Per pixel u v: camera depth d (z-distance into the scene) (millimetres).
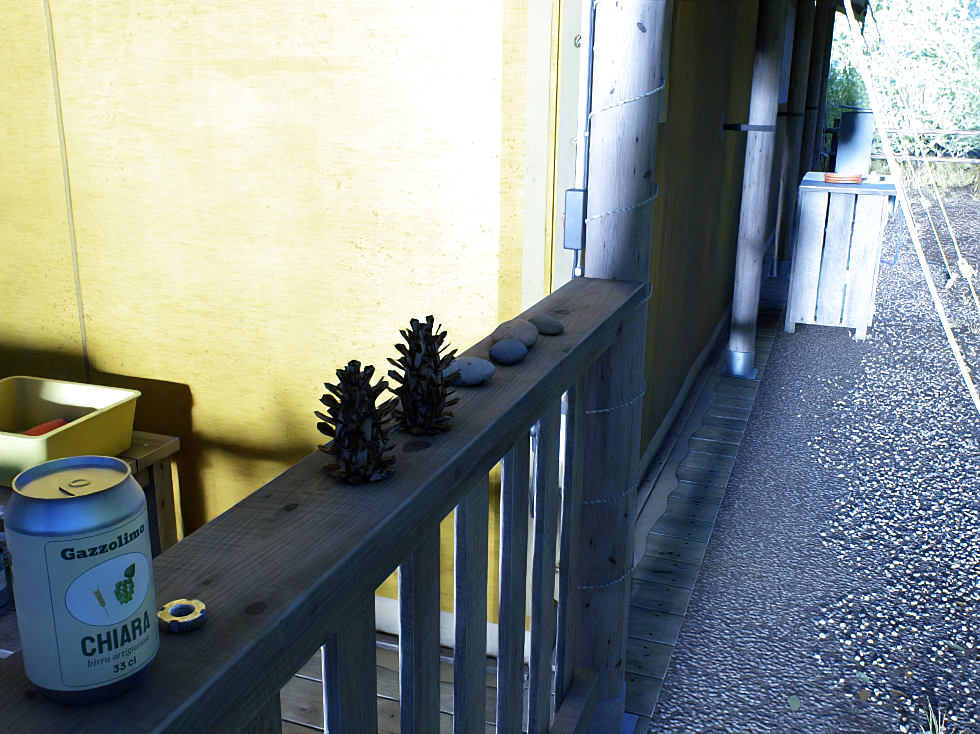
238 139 1986
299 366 2084
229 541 658
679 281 3391
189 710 489
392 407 765
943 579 2498
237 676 528
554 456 1446
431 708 1060
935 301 1461
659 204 2830
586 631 1770
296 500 724
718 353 4526
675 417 3634
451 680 2038
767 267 6807
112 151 2108
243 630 552
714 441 3450
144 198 2112
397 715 1927
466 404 948
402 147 1863
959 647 2191
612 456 1663
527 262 1836
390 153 1875
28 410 2161
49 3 2060
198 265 2106
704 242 3940
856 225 4740
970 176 13761
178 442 2155
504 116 1779
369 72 1846
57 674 470
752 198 4019
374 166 1895
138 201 2119
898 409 3810
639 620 2284
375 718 917
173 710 481
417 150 1853
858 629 2258
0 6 2105
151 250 2142
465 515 1105
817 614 2321
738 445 3415
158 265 2146
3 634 2007
